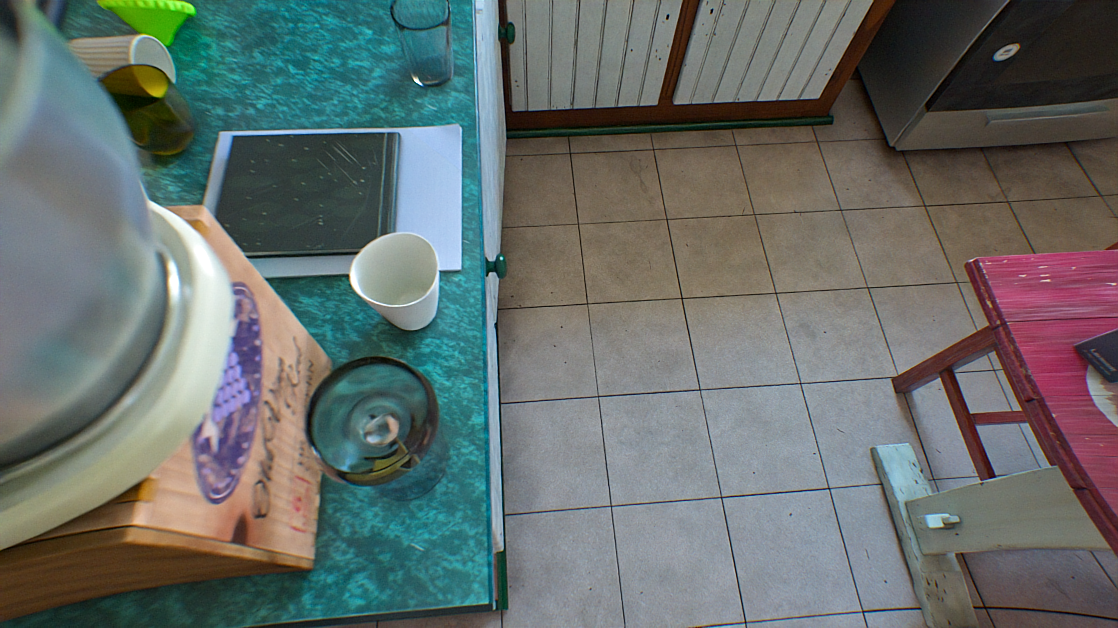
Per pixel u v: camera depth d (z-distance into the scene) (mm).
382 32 894
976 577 1427
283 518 510
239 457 437
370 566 577
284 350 532
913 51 1810
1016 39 1556
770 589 1396
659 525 1449
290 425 537
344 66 861
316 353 615
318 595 564
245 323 459
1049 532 1073
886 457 1506
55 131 206
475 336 685
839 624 1370
